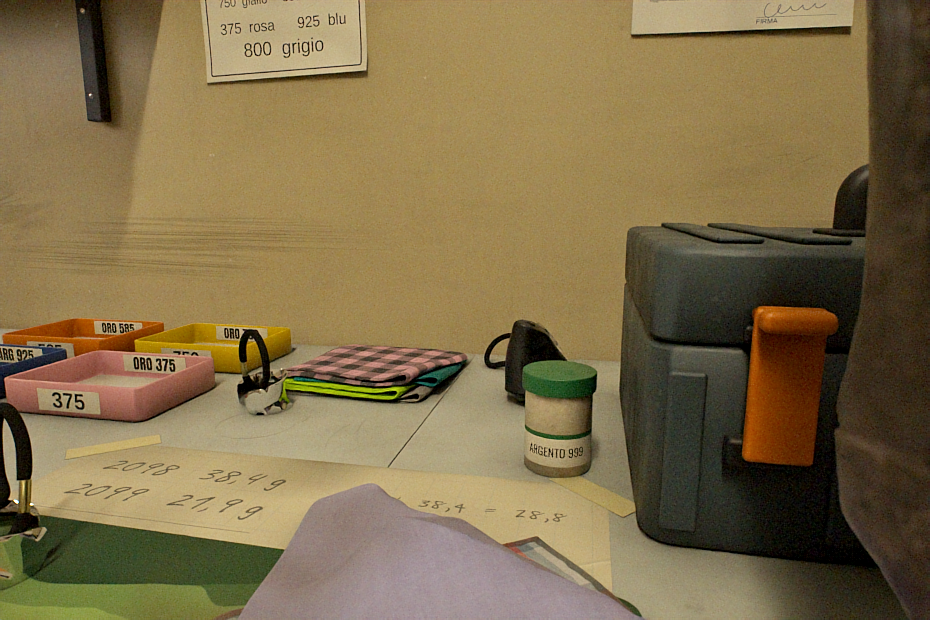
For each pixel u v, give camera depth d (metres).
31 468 0.287
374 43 0.698
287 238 0.762
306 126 0.732
